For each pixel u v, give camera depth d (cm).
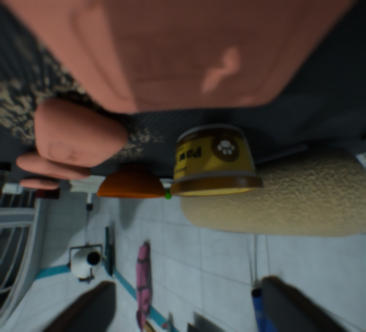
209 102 5.6
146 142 14.7
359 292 23.7
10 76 5.6
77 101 8.0
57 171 15.3
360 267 24.0
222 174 9.7
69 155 10.1
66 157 10.6
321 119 10.6
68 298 115.2
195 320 50.8
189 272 59.7
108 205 175.8
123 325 98.7
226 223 22.4
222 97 5.3
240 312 39.2
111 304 5.7
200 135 11.3
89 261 60.3
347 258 25.3
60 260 120.9
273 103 9.1
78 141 8.0
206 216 25.2
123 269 113.6
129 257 107.8
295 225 14.3
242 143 11.3
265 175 17.8
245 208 18.8
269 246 39.0
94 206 162.9
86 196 159.1
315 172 12.8
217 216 23.2
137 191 18.2
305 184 13.3
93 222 157.1
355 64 5.7
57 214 131.6
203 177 9.9
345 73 6.1
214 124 11.4
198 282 54.9
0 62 5.1
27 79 5.9
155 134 13.1
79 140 7.9
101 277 143.8
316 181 12.5
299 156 15.7
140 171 21.0
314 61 5.6
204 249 56.6
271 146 16.9
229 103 5.7
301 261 31.6
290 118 10.8
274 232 17.3
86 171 20.1
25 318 96.5
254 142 15.6
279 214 15.4
